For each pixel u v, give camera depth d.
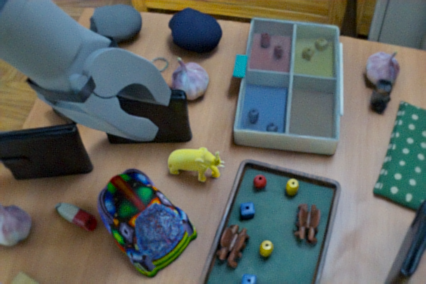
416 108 0.702
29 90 1.945
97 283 0.584
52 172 0.662
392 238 0.603
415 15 1.046
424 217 0.517
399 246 0.596
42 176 0.668
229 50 0.799
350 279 0.576
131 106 0.632
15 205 0.615
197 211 0.637
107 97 0.440
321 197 0.636
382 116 0.714
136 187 0.567
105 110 0.440
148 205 0.564
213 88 0.754
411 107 0.704
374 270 0.580
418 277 0.570
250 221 0.620
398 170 0.643
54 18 0.392
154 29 0.834
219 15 2.151
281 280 0.574
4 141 0.596
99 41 0.434
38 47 0.386
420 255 0.492
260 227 0.615
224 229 0.614
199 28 0.756
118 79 0.446
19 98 1.923
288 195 0.639
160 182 0.663
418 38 1.097
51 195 0.656
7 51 0.378
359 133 0.698
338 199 0.621
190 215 0.634
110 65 0.435
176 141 0.697
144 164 0.680
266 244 0.582
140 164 0.681
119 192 0.561
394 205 0.630
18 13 0.361
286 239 0.604
